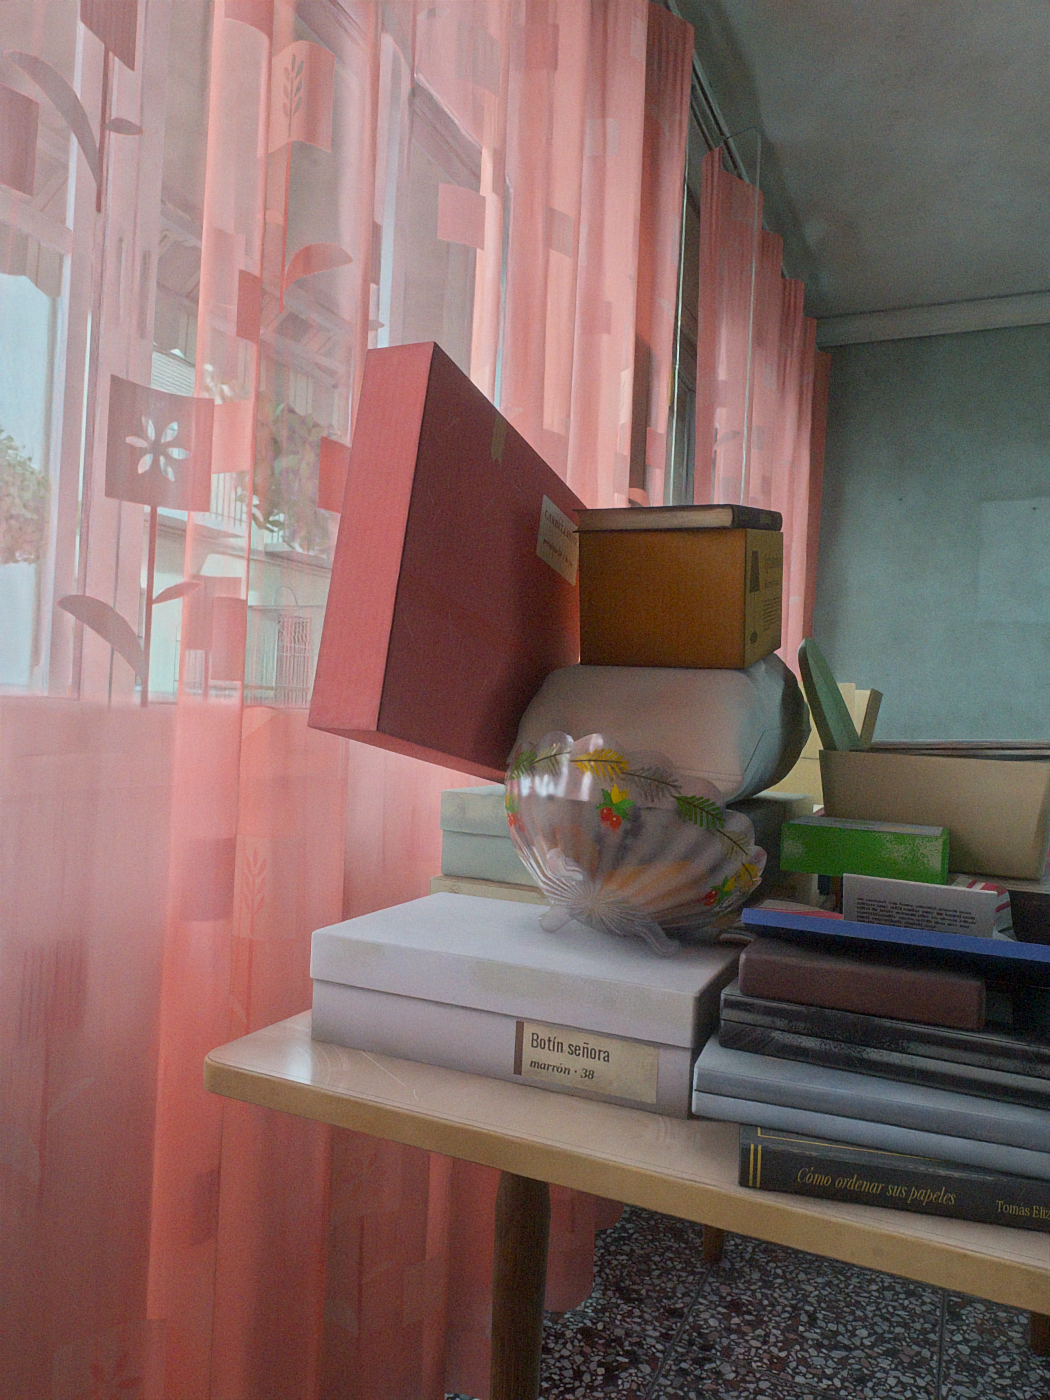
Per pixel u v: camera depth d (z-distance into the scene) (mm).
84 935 779
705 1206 593
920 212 2993
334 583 813
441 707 857
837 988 633
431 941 799
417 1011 774
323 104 962
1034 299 3502
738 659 956
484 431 909
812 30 2233
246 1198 936
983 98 2442
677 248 2011
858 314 3735
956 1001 605
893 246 3211
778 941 692
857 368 3813
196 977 826
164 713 824
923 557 3693
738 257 2573
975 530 3621
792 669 3434
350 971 796
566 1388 1508
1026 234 3092
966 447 3643
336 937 802
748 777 874
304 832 959
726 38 2273
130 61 793
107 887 794
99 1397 796
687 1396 1503
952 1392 1542
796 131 2616
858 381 3810
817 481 3729
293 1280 964
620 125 1716
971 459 3634
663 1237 1961
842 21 2200
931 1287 1831
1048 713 3505
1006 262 3282
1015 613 3558
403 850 1204
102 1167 795
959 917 725
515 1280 1025
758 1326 1687
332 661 798
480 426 902
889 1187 570
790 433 3134
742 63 2357
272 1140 943
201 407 835
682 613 971
